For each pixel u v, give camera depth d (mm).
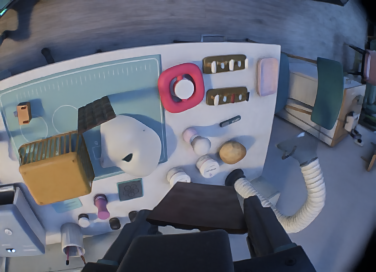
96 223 559
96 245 541
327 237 536
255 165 753
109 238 570
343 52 2131
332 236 531
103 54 383
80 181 388
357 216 563
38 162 338
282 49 1570
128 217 599
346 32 2008
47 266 438
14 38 776
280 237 84
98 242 552
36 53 880
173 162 575
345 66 2301
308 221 400
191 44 450
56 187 369
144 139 462
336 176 821
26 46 834
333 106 890
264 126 678
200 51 466
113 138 436
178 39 1192
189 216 143
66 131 414
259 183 763
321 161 952
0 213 309
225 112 576
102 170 492
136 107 462
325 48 1868
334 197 703
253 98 600
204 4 1145
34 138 386
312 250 511
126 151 449
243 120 620
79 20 911
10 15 700
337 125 982
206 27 1224
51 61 863
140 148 459
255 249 105
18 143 371
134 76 429
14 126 353
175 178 548
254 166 753
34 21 794
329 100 906
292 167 943
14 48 801
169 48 434
